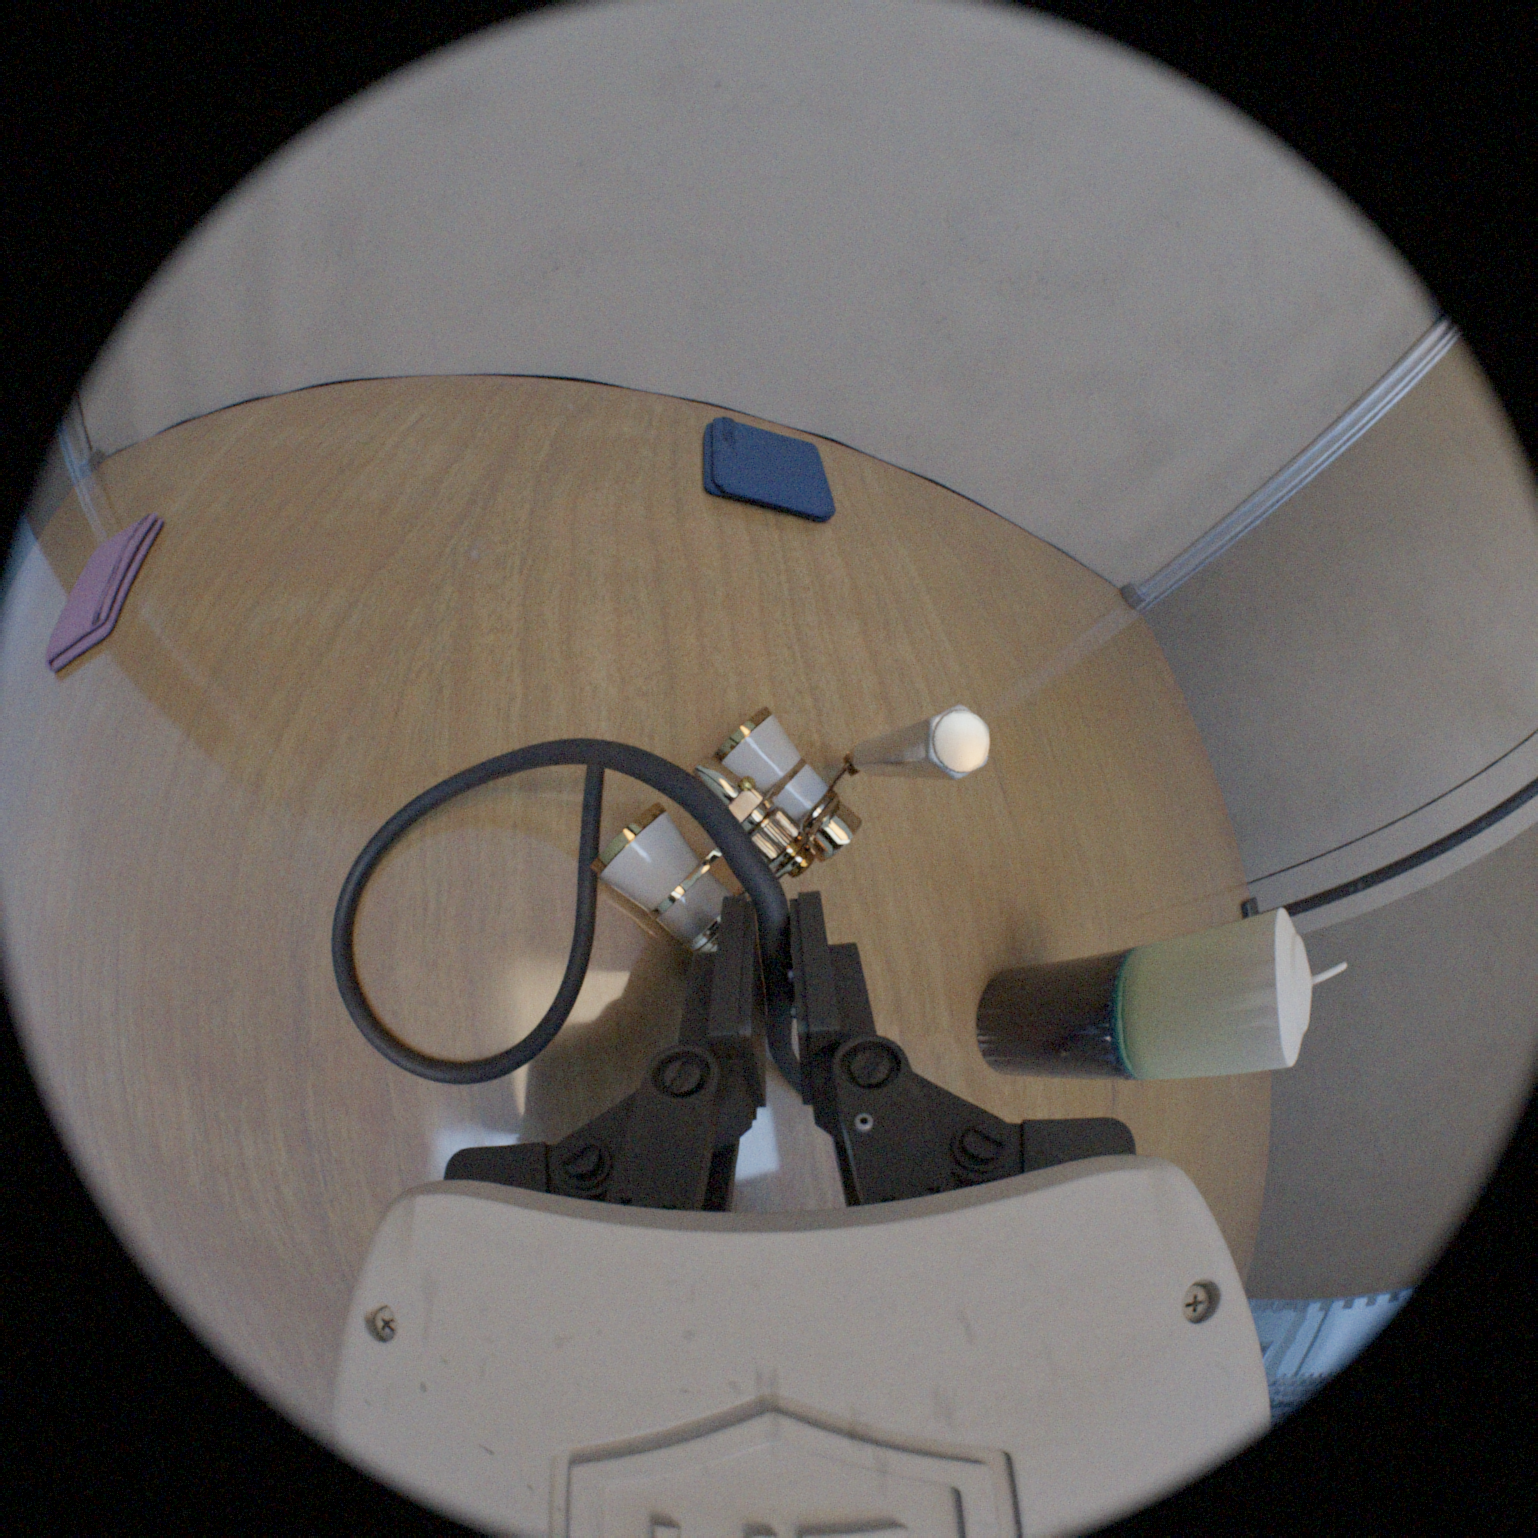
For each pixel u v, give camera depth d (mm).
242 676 119
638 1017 151
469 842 149
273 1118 72
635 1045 146
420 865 138
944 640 308
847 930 196
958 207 165
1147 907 301
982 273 220
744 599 248
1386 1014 433
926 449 401
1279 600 511
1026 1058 172
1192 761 464
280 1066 84
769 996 107
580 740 118
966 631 325
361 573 162
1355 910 370
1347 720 408
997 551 419
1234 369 227
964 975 210
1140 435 348
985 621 344
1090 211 134
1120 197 108
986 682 309
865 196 165
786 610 257
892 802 233
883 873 215
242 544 129
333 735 136
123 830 65
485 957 137
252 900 100
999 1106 188
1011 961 225
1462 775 189
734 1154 70
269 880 106
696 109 85
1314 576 434
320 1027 99
